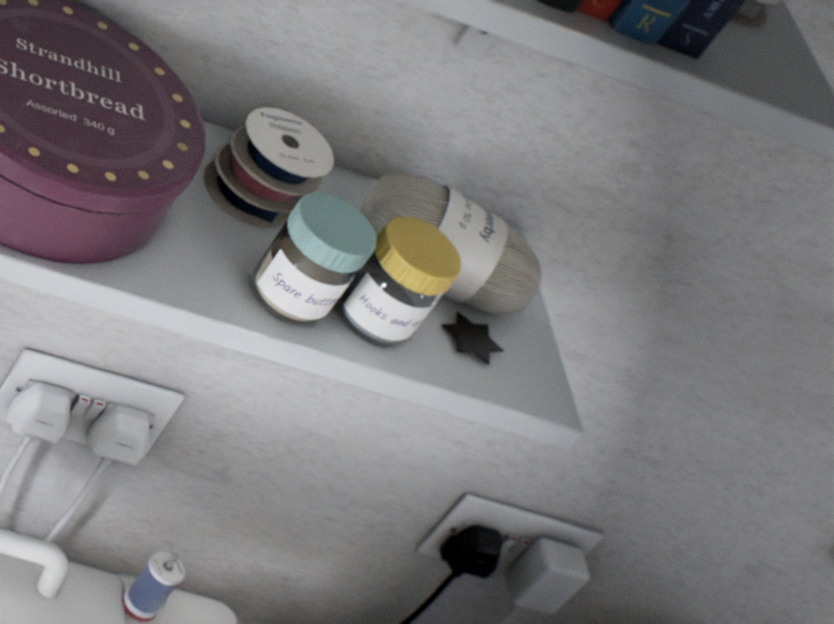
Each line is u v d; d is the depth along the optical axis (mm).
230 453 1565
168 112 1185
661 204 1378
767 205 1379
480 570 1623
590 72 1294
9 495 1600
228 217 1245
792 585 1696
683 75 1032
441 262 1182
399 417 1536
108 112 1157
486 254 1247
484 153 1343
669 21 1029
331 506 1614
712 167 1354
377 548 1654
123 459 1518
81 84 1167
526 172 1356
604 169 1354
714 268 1423
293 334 1183
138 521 1626
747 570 1680
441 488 1598
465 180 1360
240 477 1586
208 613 1292
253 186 1242
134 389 1501
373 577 1683
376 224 1257
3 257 1122
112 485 1592
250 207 1252
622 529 1639
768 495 1608
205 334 1168
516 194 1370
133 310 1153
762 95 1052
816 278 1431
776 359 1492
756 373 1503
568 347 1481
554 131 1329
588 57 1023
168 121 1177
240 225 1244
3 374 1497
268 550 1655
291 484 1593
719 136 1334
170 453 1564
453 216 1248
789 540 1651
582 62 1025
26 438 1513
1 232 1121
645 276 1428
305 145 1247
